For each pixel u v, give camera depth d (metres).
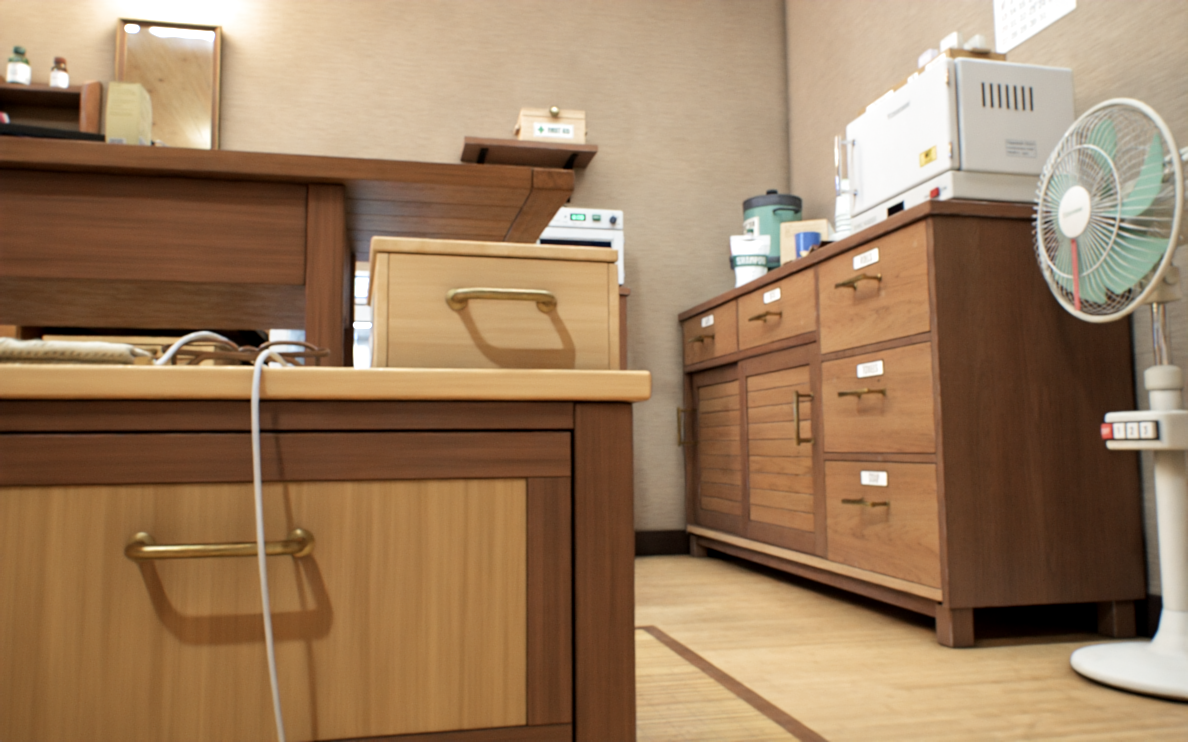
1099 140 1.507
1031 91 1.810
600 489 0.665
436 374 0.641
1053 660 1.570
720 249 3.266
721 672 1.499
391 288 0.686
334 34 3.037
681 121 3.278
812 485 2.213
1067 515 1.727
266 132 2.961
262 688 0.605
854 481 1.994
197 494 0.607
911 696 1.351
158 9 2.880
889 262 1.864
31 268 1.045
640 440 3.140
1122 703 1.309
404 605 0.630
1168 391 1.451
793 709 1.288
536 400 0.666
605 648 0.656
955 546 1.671
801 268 2.243
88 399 0.605
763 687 1.406
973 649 1.657
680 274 3.225
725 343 2.765
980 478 1.694
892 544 1.842
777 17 3.399
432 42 3.107
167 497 0.603
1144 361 1.771
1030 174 1.795
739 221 3.292
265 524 0.615
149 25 2.892
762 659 1.590
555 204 1.224
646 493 3.127
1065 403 1.748
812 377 2.209
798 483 2.288
